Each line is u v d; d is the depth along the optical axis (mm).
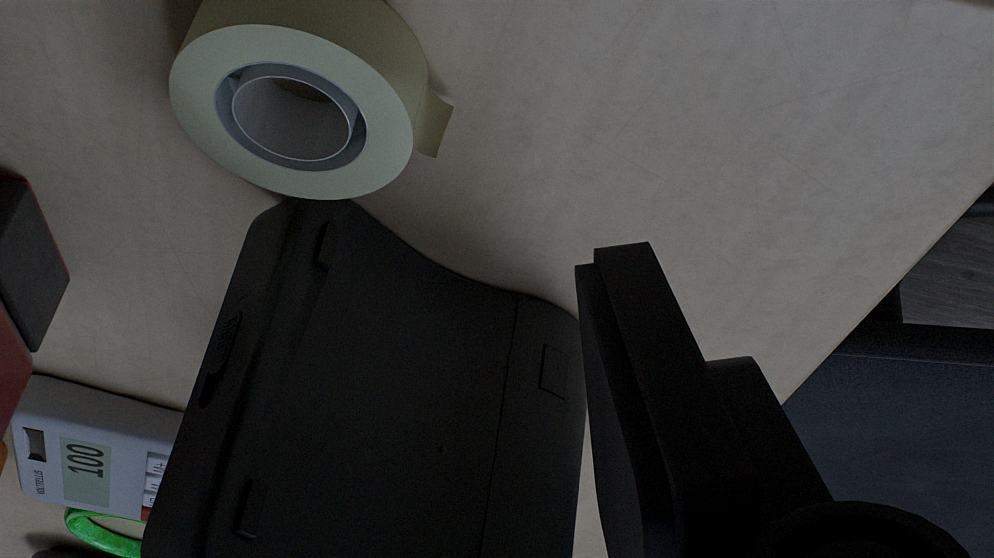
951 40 207
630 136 243
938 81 216
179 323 347
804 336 302
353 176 239
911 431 905
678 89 228
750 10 208
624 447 68
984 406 849
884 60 214
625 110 236
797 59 217
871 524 60
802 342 305
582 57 224
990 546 1078
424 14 220
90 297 341
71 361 383
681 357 74
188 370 376
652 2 210
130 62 245
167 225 300
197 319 344
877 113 226
